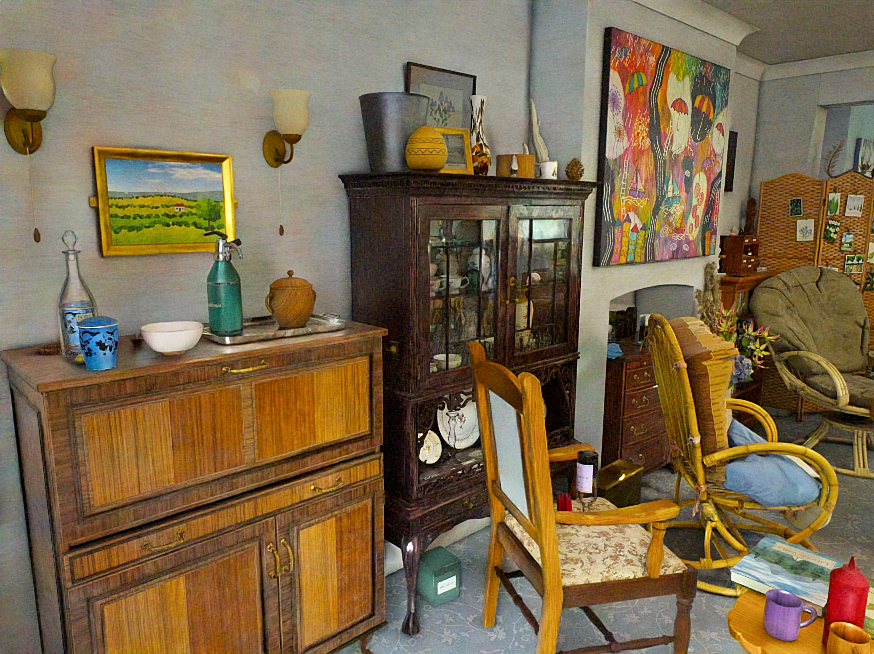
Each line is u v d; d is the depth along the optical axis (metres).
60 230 1.722
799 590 1.710
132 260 1.859
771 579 1.761
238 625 1.748
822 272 4.230
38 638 1.823
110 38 1.741
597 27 2.742
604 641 2.301
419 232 2.108
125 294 1.858
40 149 1.665
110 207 1.795
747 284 4.184
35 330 1.714
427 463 2.578
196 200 1.958
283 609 1.849
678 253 3.447
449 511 2.371
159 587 1.578
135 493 1.506
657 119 3.109
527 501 1.941
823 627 1.611
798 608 1.542
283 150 2.124
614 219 2.968
